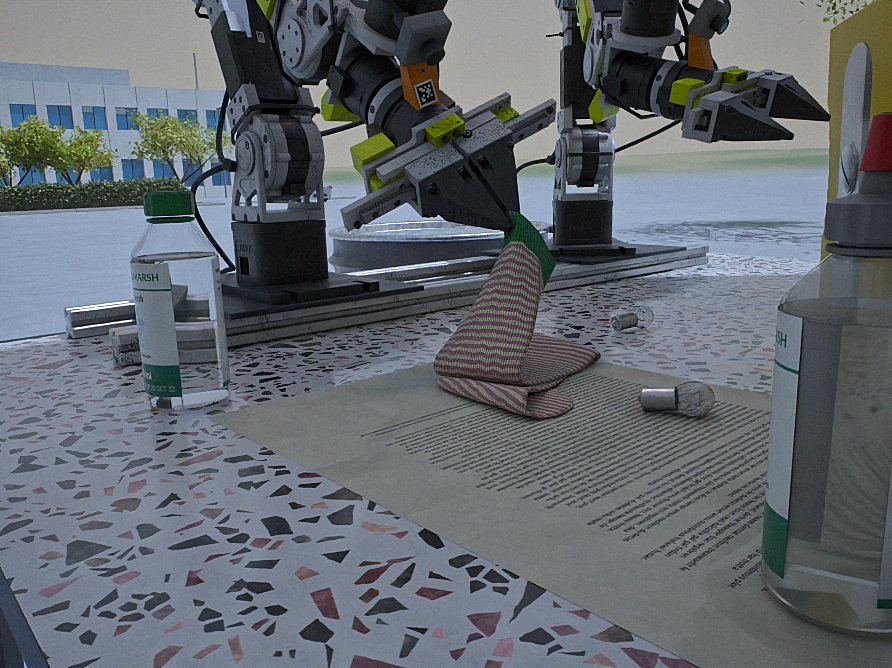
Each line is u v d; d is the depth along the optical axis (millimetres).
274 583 292
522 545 315
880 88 663
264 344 720
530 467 399
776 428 258
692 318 783
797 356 243
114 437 467
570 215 1111
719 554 303
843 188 756
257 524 343
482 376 538
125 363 647
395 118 595
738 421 461
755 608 266
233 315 686
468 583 288
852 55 736
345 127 871
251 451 436
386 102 599
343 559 309
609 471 390
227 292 805
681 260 1178
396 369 612
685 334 709
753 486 367
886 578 238
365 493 372
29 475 409
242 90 759
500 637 254
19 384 600
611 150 1079
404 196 570
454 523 337
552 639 252
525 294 538
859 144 717
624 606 269
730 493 360
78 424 495
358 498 367
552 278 994
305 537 329
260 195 767
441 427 466
